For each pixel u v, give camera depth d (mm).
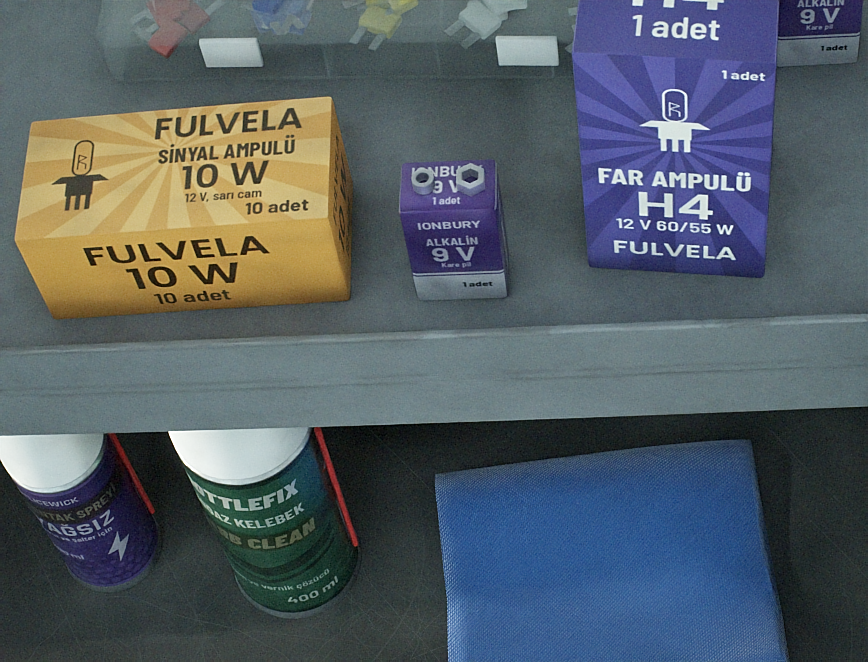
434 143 578
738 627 941
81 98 602
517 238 557
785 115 570
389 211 566
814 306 535
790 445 1004
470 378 537
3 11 626
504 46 569
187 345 525
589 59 469
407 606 979
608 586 964
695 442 998
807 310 534
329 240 525
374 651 968
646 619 953
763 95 471
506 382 539
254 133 533
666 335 516
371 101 589
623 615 957
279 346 524
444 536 975
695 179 505
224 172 527
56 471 887
